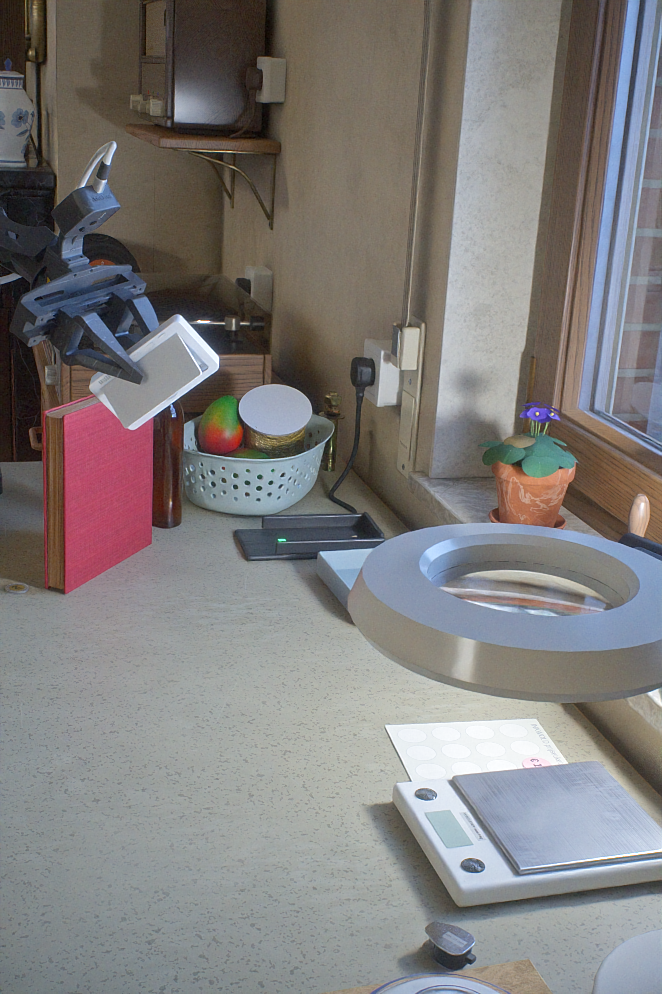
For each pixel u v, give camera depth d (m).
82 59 2.823
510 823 0.986
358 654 1.323
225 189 2.855
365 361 1.765
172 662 1.280
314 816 1.027
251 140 2.401
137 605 1.411
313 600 1.453
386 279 1.827
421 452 1.706
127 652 1.296
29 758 1.087
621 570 0.593
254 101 2.401
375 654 1.325
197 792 1.051
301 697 1.223
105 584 1.463
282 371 2.460
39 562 1.516
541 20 1.519
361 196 1.932
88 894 0.913
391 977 0.847
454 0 1.543
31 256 1.182
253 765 1.097
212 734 1.145
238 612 1.408
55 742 1.115
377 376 1.755
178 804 1.032
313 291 2.219
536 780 1.050
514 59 1.526
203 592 1.457
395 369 1.750
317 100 2.157
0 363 3.373
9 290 3.394
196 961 0.851
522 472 1.424
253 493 1.688
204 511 1.727
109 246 2.776
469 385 1.646
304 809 1.036
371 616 0.552
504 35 1.513
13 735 1.123
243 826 1.007
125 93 2.869
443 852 0.952
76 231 1.150
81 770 1.074
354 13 1.938
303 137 2.254
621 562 0.597
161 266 3.013
